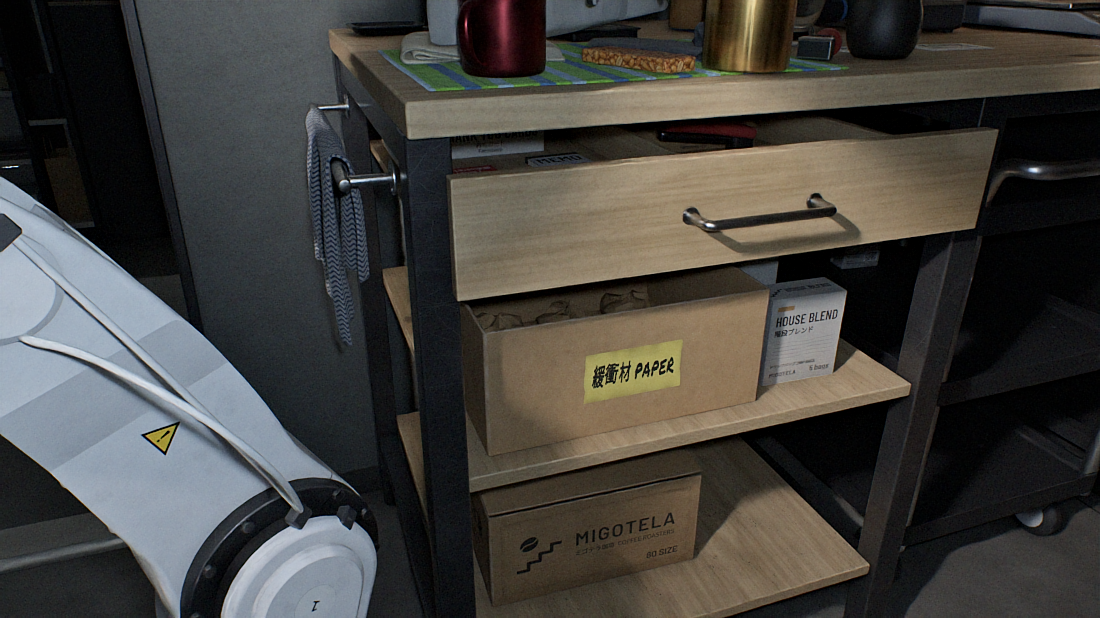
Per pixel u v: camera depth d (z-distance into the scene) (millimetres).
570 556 1025
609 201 684
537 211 664
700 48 831
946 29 1124
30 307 354
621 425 871
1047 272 1559
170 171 1177
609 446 844
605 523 1021
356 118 1180
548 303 1120
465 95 618
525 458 824
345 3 1168
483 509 984
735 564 1093
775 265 1069
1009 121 1592
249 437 496
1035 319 1318
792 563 1095
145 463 452
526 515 973
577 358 814
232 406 481
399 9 1197
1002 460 1380
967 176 820
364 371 1424
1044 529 1383
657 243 719
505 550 986
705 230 732
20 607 1260
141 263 2664
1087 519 1460
